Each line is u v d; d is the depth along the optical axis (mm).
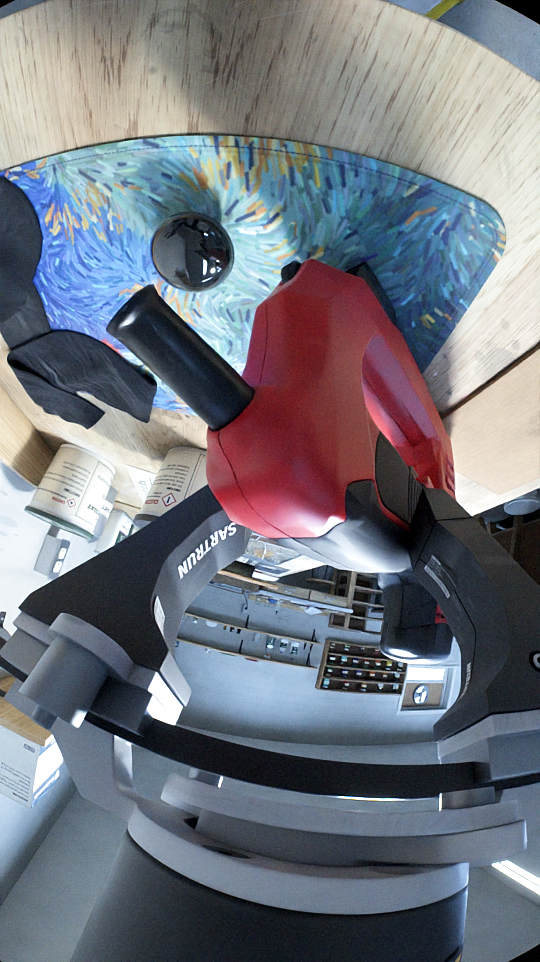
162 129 84
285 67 52
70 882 431
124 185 113
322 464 65
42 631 53
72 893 379
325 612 3364
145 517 357
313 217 121
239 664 3008
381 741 2836
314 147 86
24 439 455
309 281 94
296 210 119
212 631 3099
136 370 268
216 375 62
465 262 115
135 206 126
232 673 2955
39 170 96
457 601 74
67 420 398
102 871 562
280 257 148
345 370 80
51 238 145
